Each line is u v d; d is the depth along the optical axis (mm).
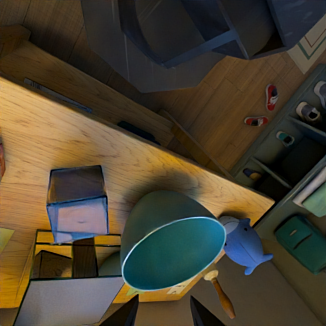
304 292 1306
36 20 799
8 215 342
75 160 329
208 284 925
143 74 283
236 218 575
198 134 1335
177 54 212
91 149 327
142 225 308
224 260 1159
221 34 164
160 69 287
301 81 1376
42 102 271
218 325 161
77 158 328
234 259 501
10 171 305
